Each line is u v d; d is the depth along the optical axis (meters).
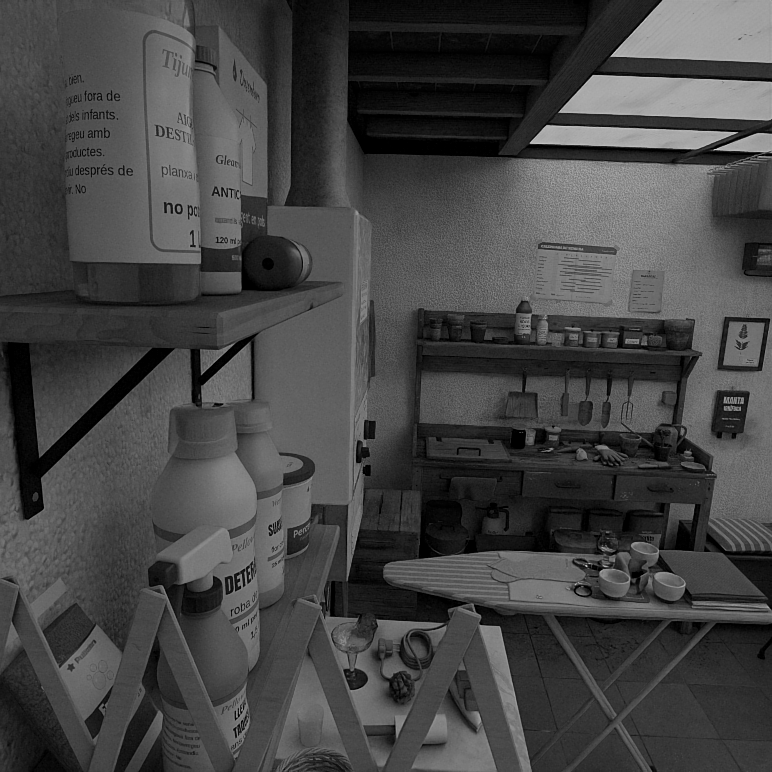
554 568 1.909
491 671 0.315
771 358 3.236
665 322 3.118
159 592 0.316
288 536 0.865
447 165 3.123
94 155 0.356
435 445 3.126
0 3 0.427
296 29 1.137
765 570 2.987
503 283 3.230
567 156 3.076
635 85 2.006
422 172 3.137
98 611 0.609
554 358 3.297
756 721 2.448
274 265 0.594
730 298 3.184
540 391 3.337
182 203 0.385
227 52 0.562
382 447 3.450
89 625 0.520
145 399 0.700
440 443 3.163
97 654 0.497
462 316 3.130
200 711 0.330
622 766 2.213
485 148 3.089
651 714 2.483
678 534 3.378
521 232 3.173
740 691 2.628
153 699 0.585
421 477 2.947
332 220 1.083
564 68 1.697
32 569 0.496
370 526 2.446
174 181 0.377
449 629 0.307
